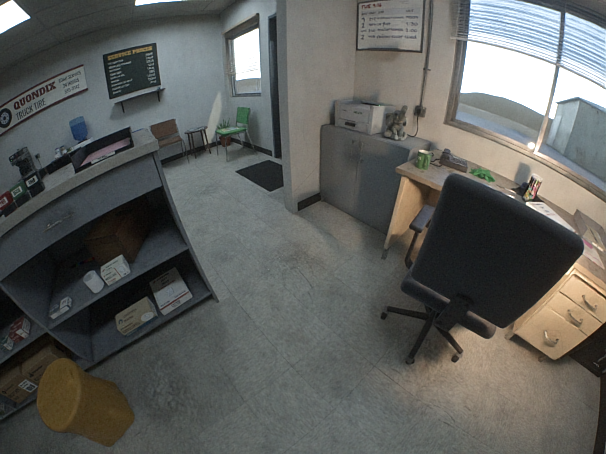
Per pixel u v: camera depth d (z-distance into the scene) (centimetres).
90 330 84.3
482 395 74.4
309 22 113.0
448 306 63.4
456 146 137.1
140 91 243.8
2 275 26.5
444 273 61.6
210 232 182.0
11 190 26.9
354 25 136.8
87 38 128.2
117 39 165.8
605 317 38.3
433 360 96.1
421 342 96.0
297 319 120.3
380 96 163.5
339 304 128.5
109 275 70.7
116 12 117.6
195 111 333.9
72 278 71.0
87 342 74.7
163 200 121.8
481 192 42.2
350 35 140.9
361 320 119.5
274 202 220.6
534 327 75.4
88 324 85.5
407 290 83.3
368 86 166.2
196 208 213.6
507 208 38.5
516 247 40.2
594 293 44.2
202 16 235.4
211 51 288.3
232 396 83.3
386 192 156.2
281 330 114.5
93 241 70.1
